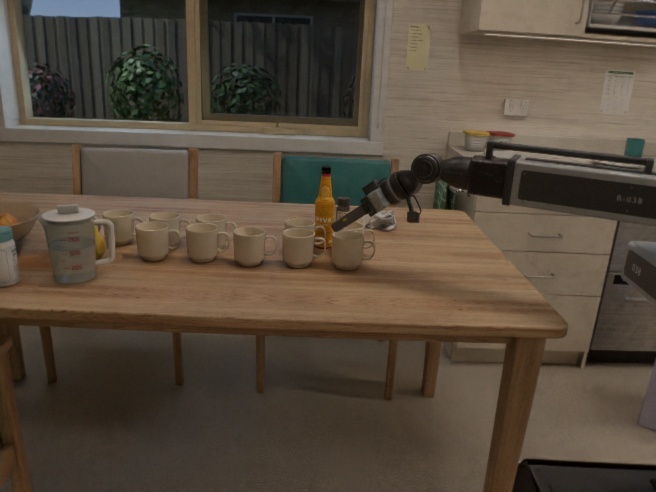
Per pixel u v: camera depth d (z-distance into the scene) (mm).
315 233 1507
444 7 2466
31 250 1396
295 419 1989
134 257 1382
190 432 1889
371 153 2661
